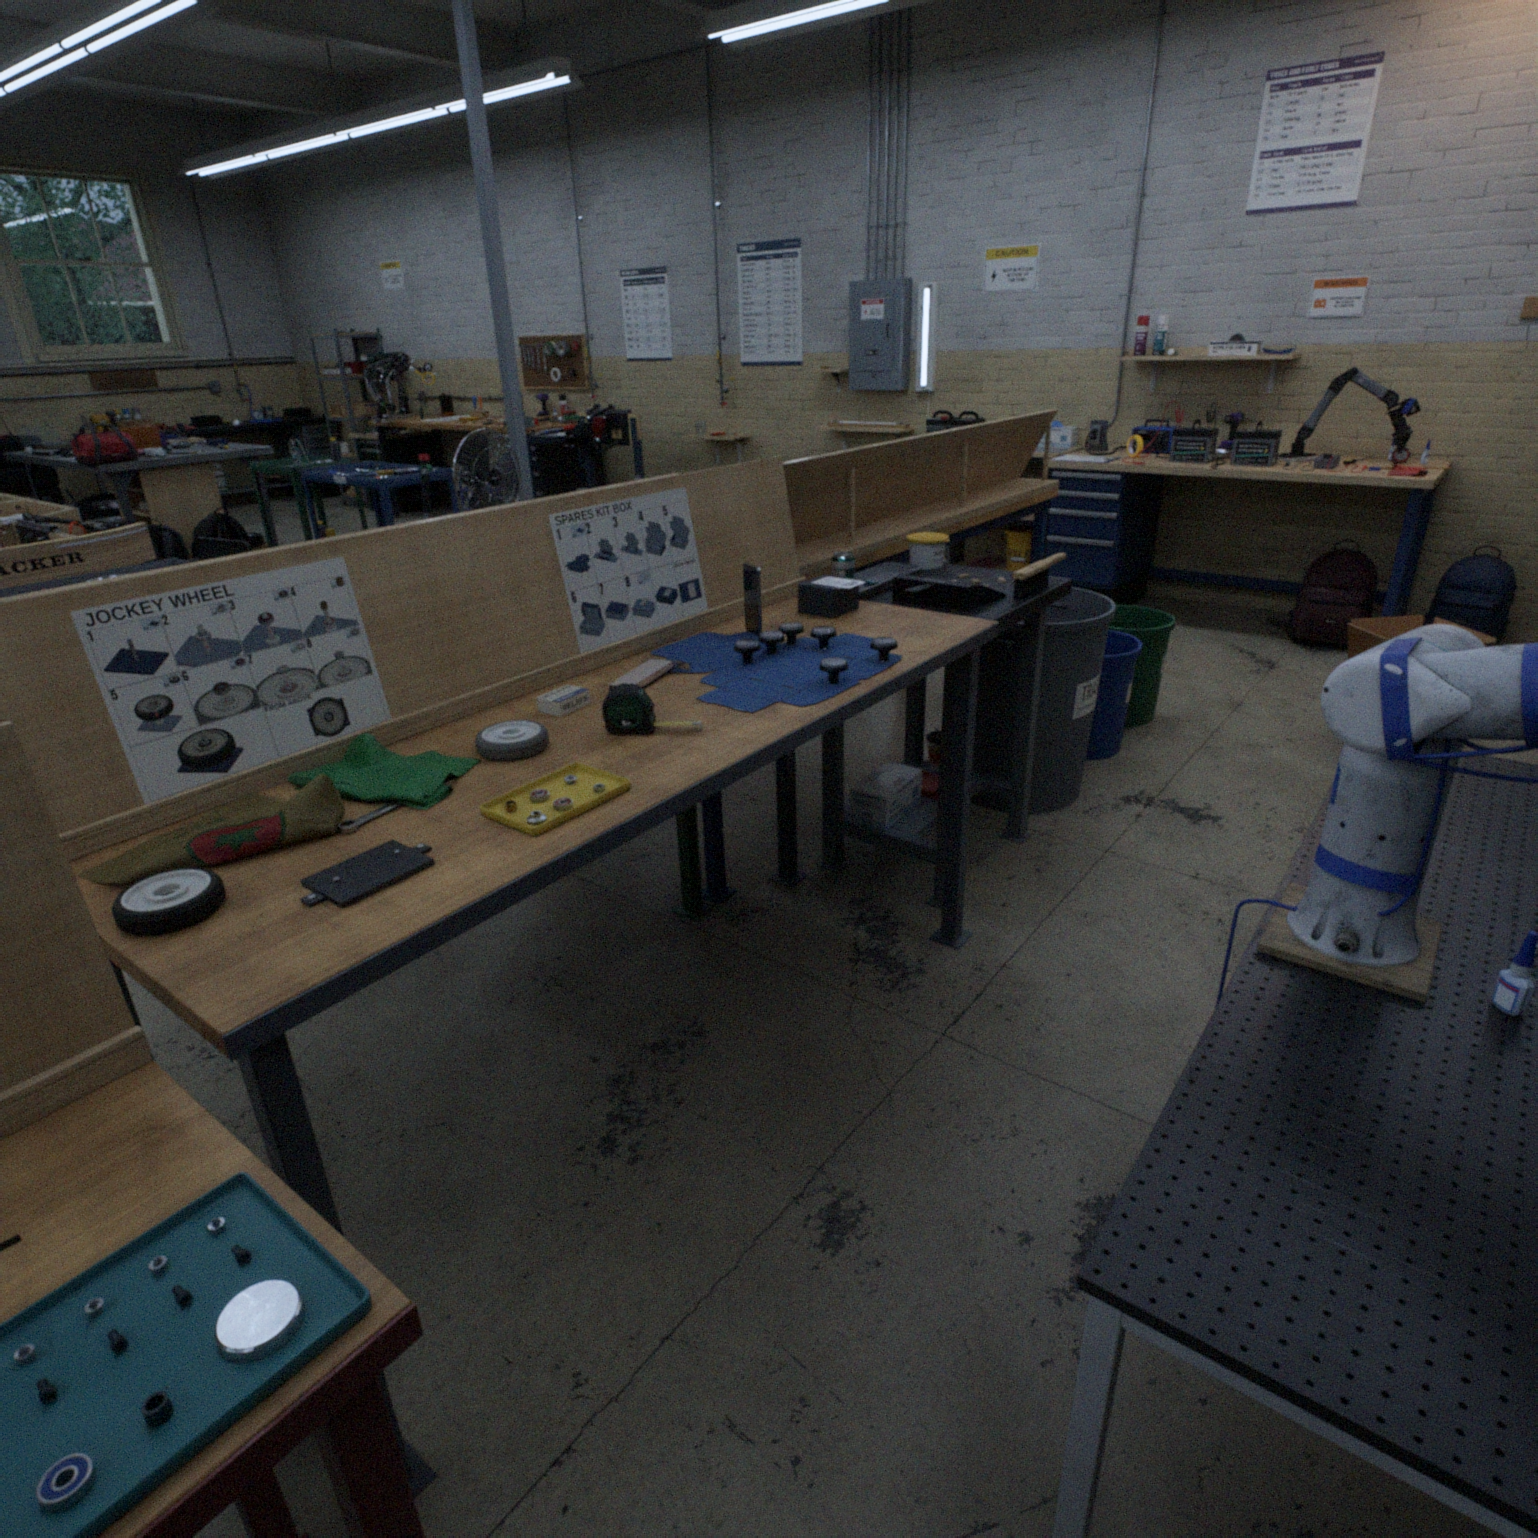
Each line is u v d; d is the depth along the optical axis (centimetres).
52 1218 81.2
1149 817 332.0
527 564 196.9
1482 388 467.5
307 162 953.2
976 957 261.9
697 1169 198.6
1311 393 510.6
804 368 691.4
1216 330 527.3
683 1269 177.5
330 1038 239.6
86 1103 93.6
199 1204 80.8
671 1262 178.9
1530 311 446.3
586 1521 140.2
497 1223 188.0
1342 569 477.3
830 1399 155.1
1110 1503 140.3
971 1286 172.5
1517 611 488.6
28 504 585.6
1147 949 262.8
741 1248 181.1
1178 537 575.6
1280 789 348.4
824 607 241.6
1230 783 354.1
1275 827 322.8
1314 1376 79.9
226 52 772.6
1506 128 432.1
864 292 630.1
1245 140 491.1
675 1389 157.4
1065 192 549.7
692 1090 219.3
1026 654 295.6
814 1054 228.9
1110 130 525.8
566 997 251.6
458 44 401.7
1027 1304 169.0
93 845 140.2
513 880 130.0
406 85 835.8
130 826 143.6
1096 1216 185.2
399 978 261.3
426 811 149.4
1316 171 477.7
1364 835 123.1
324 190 951.9
